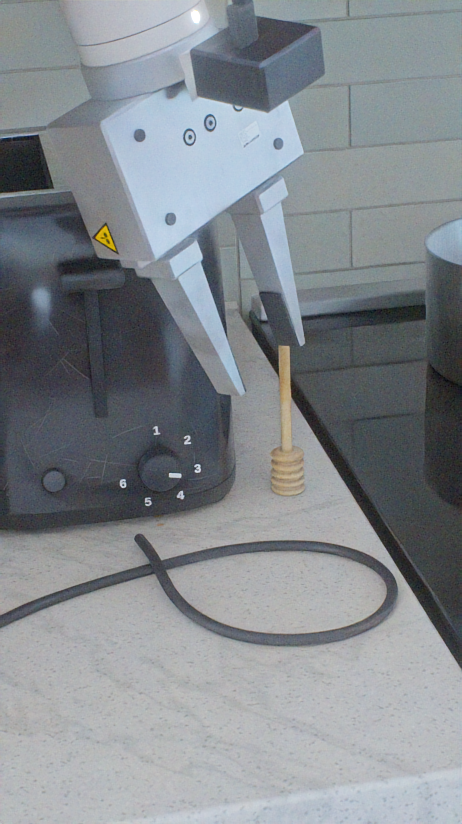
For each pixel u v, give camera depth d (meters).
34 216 0.721
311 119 1.110
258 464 0.860
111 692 0.634
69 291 0.702
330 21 1.084
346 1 1.082
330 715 0.609
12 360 0.738
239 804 0.556
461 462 0.839
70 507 0.772
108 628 0.686
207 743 0.594
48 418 0.751
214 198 0.646
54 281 0.727
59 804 0.560
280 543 0.750
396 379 0.973
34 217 0.721
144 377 0.753
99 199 0.625
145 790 0.566
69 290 0.701
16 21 1.041
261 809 0.557
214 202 0.646
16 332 0.733
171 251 0.645
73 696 0.632
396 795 0.566
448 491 0.803
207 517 0.795
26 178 0.918
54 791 0.568
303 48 0.579
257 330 1.104
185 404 0.766
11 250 0.720
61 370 0.743
